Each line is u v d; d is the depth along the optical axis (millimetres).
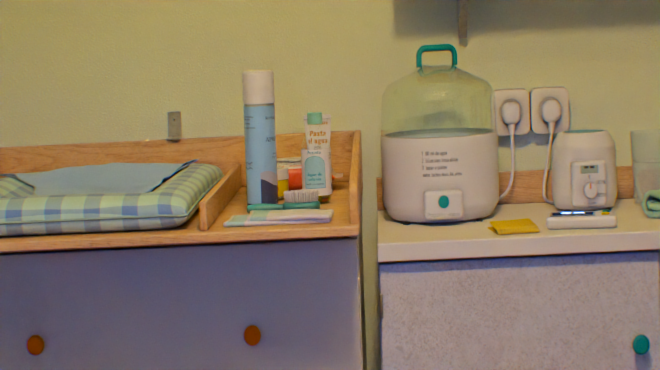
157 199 2695
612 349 2883
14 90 3363
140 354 2861
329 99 3350
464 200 3047
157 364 2861
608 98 3337
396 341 2891
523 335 2885
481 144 3061
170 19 3344
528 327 2883
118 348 2861
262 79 2857
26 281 2854
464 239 2853
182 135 3363
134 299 2853
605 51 3329
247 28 3341
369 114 3350
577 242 2847
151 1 3341
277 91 3351
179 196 2723
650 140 3252
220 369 2860
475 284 2879
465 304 2882
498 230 2875
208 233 2639
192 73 3352
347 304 2845
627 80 3333
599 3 3321
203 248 2842
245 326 2852
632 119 3339
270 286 2845
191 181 2936
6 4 3349
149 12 3343
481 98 3342
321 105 3351
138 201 2691
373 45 3338
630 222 2966
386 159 3109
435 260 2891
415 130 3255
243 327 2852
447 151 3032
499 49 3333
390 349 2892
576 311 2879
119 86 3357
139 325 2856
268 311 2849
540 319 2882
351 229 2632
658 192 3008
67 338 2861
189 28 3344
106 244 2643
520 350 2887
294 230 2635
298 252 2839
